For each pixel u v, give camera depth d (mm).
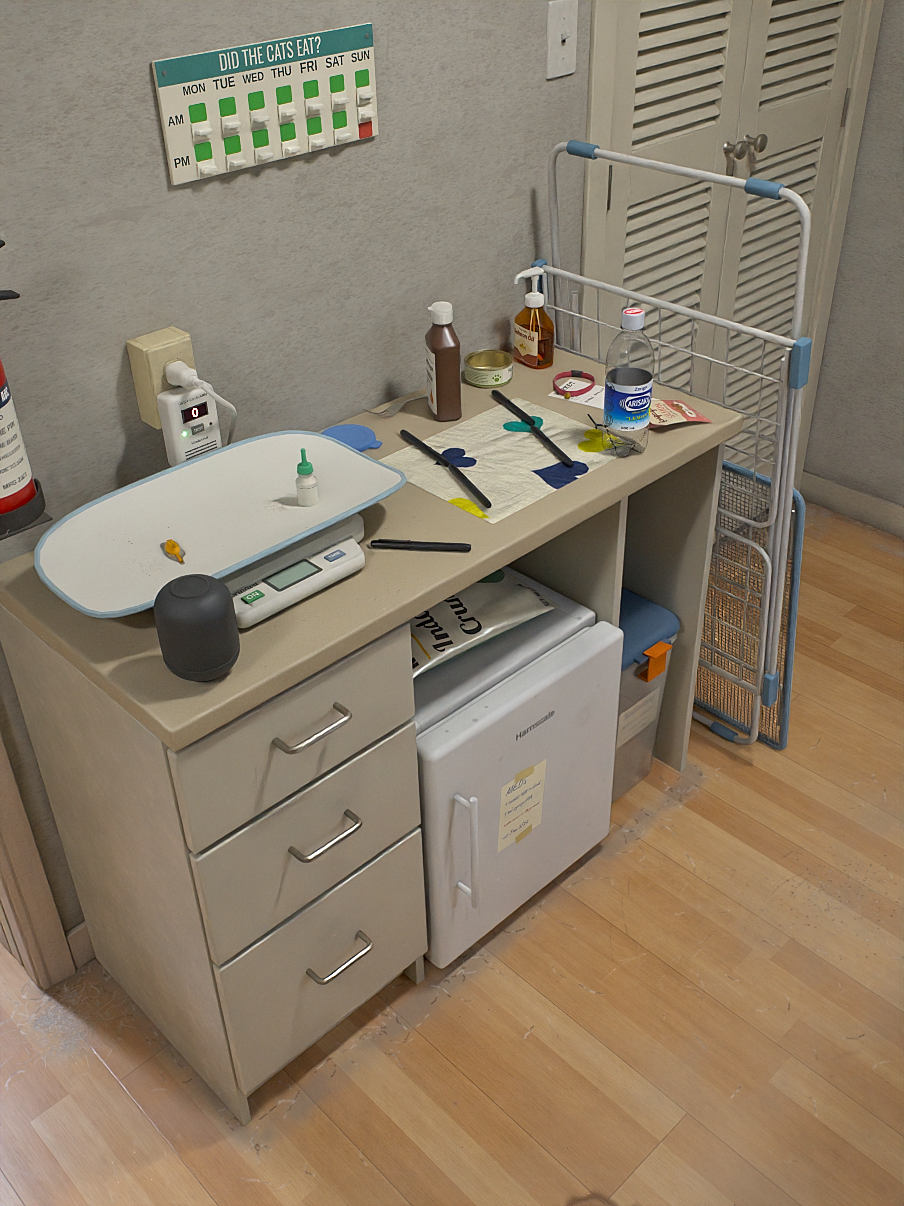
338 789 1569
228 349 1731
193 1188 1698
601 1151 1726
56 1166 1731
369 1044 1881
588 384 2022
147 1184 1705
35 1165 1734
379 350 1944
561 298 2134
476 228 1988
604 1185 1685
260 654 1411
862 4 2528
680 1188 1679
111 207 1516
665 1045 1867
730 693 2578
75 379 1577
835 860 2175
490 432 1880
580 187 2131
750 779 2355
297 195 1708
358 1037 1892
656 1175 1695
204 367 1714
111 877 1737
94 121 1456
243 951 1575
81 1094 1824
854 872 2150
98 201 1501
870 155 2738
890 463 3031
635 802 2310
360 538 1596
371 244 1842
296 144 1657
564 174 2087
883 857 2178
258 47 1561
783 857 2184
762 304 2756
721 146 2384
